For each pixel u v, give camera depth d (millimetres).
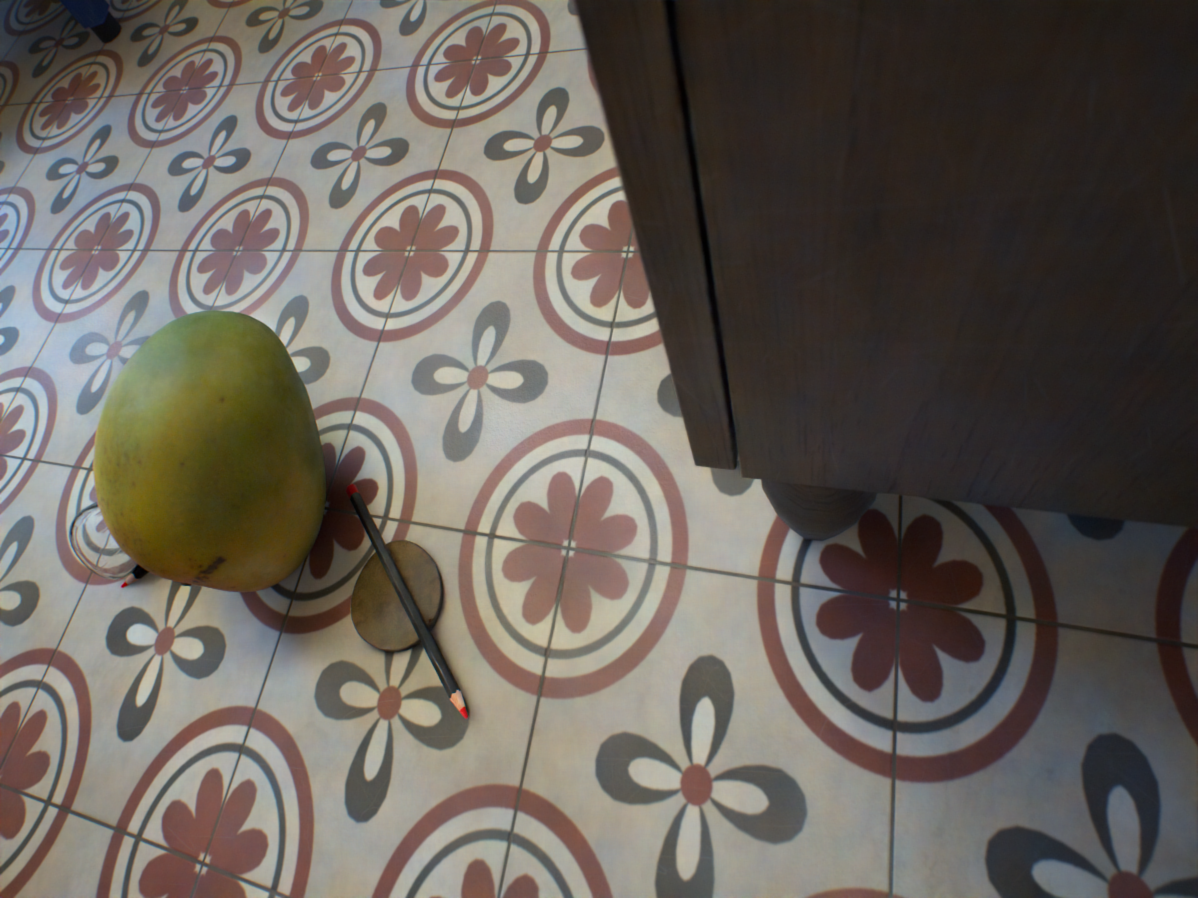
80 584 508
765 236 171
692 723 357
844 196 155
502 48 633
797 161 150
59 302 659
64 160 765
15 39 928
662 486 415
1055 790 305
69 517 539
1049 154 134
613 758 361
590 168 539
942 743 324
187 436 368
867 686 342
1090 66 118
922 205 152
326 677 424
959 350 191
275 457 398
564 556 414
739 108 142
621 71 143
